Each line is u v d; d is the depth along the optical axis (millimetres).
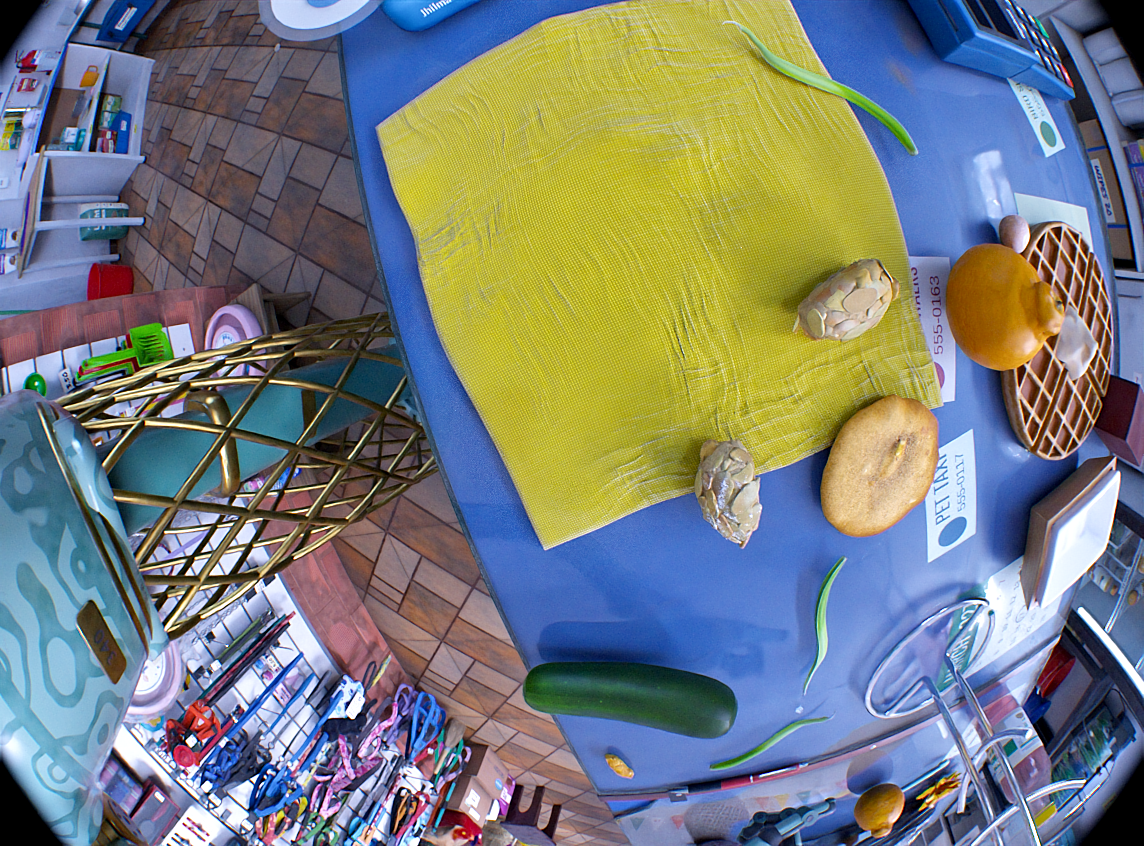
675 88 183
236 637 884
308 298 1248
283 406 522
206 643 770
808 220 190
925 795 281
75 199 960
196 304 1035
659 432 230
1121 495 491
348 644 1371
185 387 284
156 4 787
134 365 672
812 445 218
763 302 206
